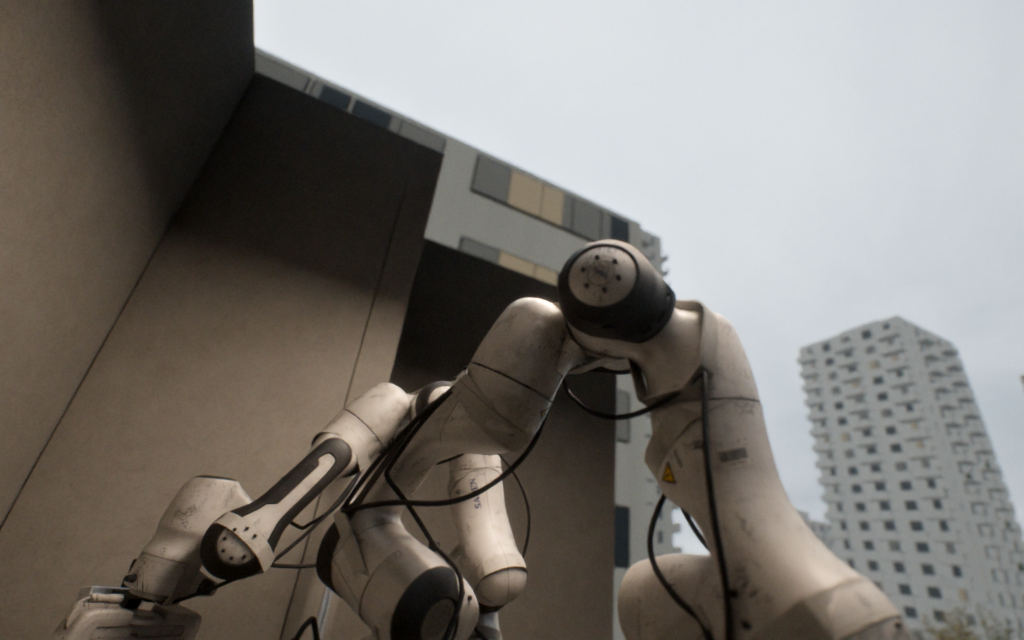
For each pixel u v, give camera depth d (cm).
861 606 31.5
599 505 246.2
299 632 49.2
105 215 104.0
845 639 30.3
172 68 112.6
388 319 161.7
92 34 81.7
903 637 30.9
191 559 71.5
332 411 142.3
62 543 105.3
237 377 133.7
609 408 272.9
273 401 135.8
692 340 46.3
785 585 33.9
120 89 94.8
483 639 81.1
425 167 193.6
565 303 47.3
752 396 44.1
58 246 91.1
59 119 80.3
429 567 48.3
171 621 71.1
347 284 159.4
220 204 149.3
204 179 149.9
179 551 70.6
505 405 50.1
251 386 134.5
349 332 153.7
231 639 112.4
